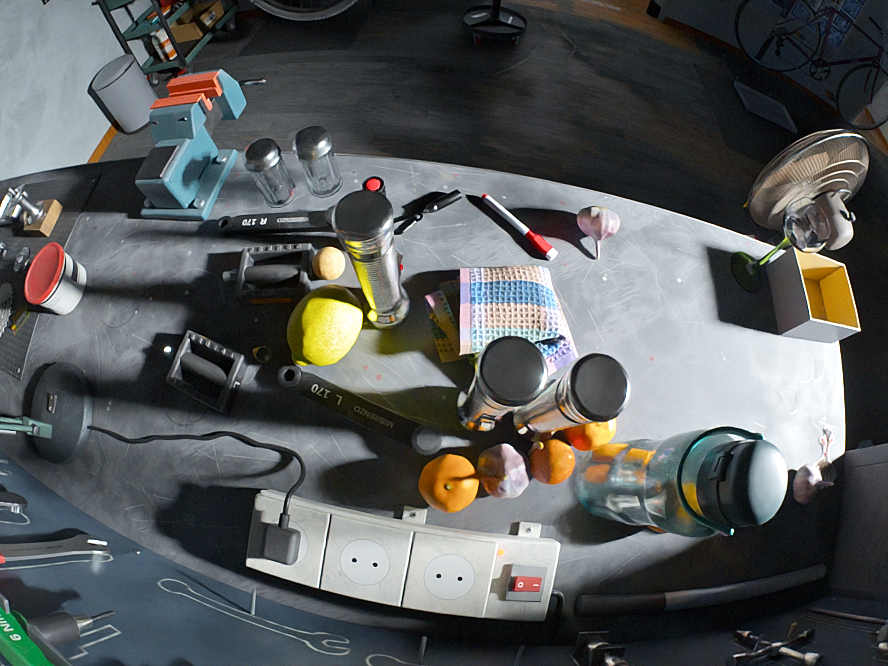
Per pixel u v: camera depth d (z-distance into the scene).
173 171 0.451
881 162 1.941
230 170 0.547
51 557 0.217
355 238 0.279
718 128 1.743
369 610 0.369
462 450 0.427
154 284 0.487
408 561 0.357
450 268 0.492
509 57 1.835
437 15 1.985
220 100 0.509
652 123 1.708
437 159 1.581
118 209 0.533
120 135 1.724
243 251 0.474
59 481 0.392
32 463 0.395
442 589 0.345
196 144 0.483
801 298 0.419
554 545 0.366
